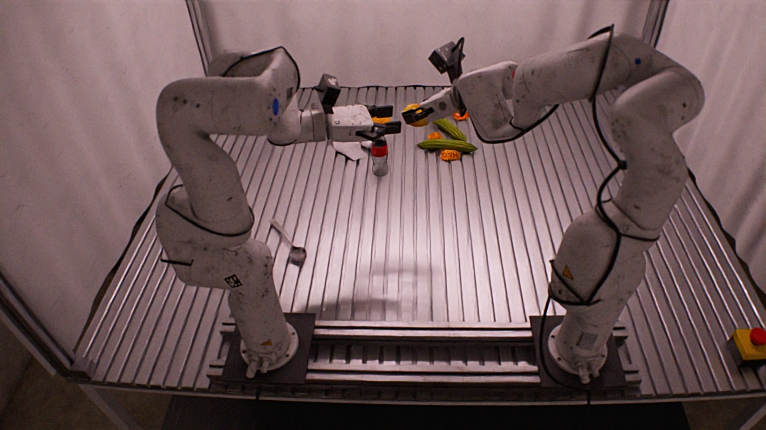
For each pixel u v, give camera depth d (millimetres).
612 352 1038
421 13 1783
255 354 1020
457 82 955
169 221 788
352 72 1940
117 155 1340
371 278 1290
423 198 1488
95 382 1083
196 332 1178
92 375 1081
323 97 1095
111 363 1117
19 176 977
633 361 1070
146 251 1368
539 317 1113
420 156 1638
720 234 1337
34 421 1767
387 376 1029
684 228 1360
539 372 1015
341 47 1879
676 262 1272
